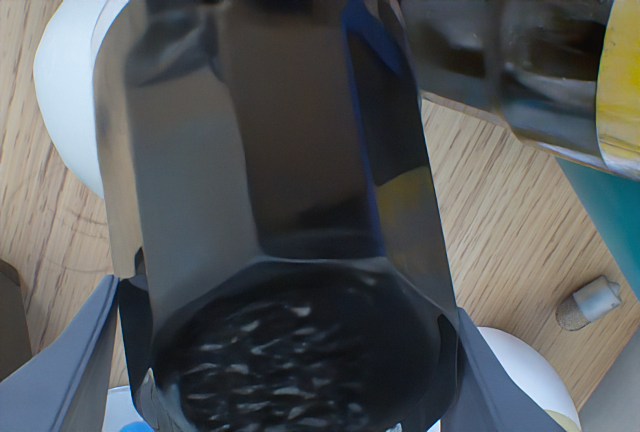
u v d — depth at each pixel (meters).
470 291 0.513
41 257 0.448
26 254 0.445
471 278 0.507
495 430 0.191
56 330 0.476
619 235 0.374
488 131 0.452
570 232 0.501
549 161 0.470
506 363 0.495
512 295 0.520
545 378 0.497
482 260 0.501
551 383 0.497
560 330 0.544
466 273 0.504
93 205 0.436
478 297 0.517
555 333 0.545
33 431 0.173
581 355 0.561
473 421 0.205
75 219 0.439
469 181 0.468
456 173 0.464
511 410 0.195
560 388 0.500
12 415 0.176
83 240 0.446
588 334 0.551
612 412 0.607
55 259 0.450
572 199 0.487
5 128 0.405
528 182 0.475
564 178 0.478
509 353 0.502
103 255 0.454
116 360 0.495
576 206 0.491
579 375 0.571
